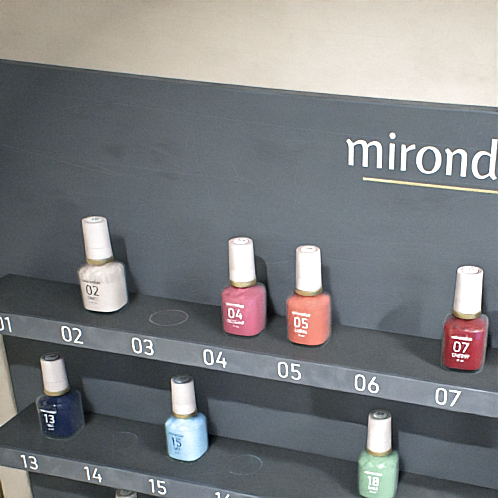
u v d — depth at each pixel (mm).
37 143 709
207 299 727
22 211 742
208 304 727
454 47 597
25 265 767
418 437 726
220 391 766
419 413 715
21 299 727
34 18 680
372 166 633
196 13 640
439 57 602
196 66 657
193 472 737
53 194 726
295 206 665
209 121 656
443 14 590
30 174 723
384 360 645
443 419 711
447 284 657
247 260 649
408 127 613
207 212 690
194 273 719
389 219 647
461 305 611
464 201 624
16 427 796
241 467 745
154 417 802
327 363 624
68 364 803
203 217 693
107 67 679
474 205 623
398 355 653
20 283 756
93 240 680
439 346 667
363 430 739
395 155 624
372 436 683
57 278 763
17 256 765
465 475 729
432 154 616
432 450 727
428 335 681
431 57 604
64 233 740
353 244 665
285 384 742
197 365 657
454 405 606
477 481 728
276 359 633
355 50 617
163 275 729
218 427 785
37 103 693
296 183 657
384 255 661
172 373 773
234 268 651
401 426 726
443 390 603
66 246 745
